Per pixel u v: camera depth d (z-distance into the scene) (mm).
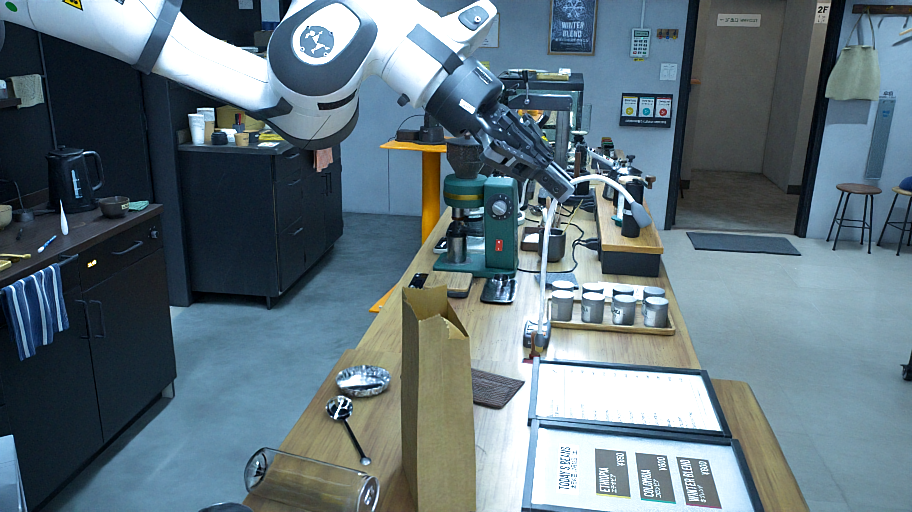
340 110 774
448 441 990
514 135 769
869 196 5568
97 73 3796
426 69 750
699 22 6798
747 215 6347
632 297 1750
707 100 7941
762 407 3230
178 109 3950
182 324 3957
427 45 748
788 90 7294
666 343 1673
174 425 3004
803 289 4643
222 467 2736
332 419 1241
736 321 4136
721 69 7828
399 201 6115
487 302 1889
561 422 1211
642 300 1808
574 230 2530
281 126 827
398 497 1045
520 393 1337
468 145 1964
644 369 1405
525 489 1039
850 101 5389
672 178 5733
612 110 5651
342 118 800
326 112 763
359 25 727
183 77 805
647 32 5422
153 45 753
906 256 5330
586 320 1753
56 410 2425
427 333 941
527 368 1432
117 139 3890
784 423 3106
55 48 3788
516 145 771
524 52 5616
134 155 3903
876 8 5172
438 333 955
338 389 1339
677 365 1569
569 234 2483
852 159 5506
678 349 1644
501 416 1260
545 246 818
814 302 4434
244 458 2793
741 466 1102
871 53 5197
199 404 3166
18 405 2250
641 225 758
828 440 2987
